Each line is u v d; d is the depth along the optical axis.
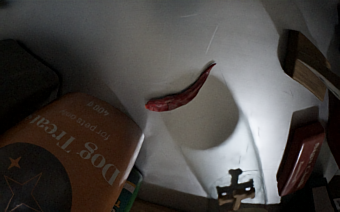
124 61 0.165
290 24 0.053
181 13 0.114
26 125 0.153
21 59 0.210
